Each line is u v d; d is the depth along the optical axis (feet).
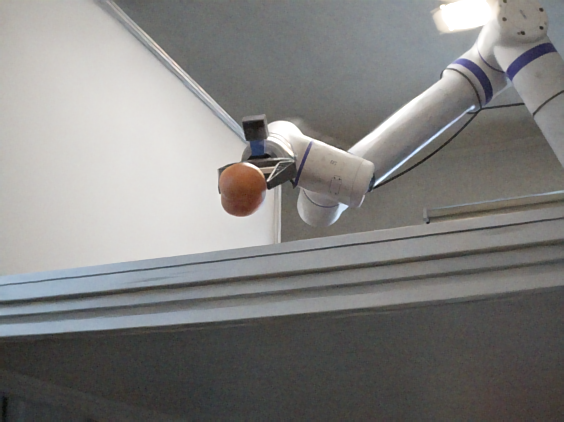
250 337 4.001
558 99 5.742
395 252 2.852
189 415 6.961
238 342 4.112
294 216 15.059
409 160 14.525
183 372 4.952
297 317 2.990
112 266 3.279
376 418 7.092
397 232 2.870
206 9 10.411
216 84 12.229
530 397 6.100
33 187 5.906
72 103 6.502
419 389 5.562
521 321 3.719
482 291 2.722
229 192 4.555
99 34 6.993
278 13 10.497
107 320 3.248
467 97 6.297
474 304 2.825
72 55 6.572
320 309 2.924
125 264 3.258
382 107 12.857
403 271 2.853
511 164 13.829
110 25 7.180
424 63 11.597
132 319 3.205
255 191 4.563
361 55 11.434
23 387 5.265
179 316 3.130
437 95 6.246
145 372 4.985
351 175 5.435
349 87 12.285
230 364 4.677
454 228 2.795
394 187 14.511
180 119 8.235
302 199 5.893
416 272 2.834
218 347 4.234
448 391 5.676
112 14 7.216
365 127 13.510
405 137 6.101
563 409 6.914
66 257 6.180
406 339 4.043
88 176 6.599
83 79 6.688
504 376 5.140
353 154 6.033
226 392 5.678
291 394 5.736
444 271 2.797
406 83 12.142
